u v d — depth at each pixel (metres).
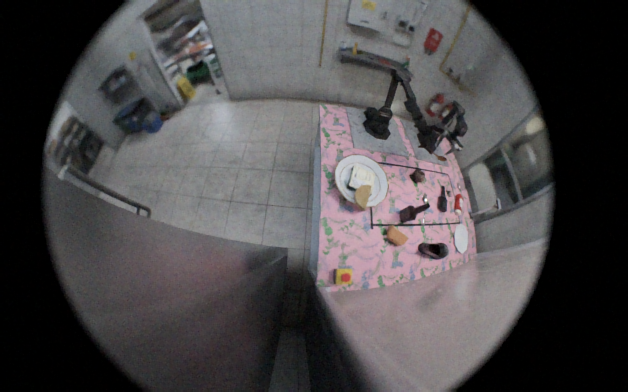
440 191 0.756
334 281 0.564
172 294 0.050
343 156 0.832
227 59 1.434
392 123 0.956
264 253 0.294
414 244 0.631
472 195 1.370
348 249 0.636
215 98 2.225
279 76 1.763
